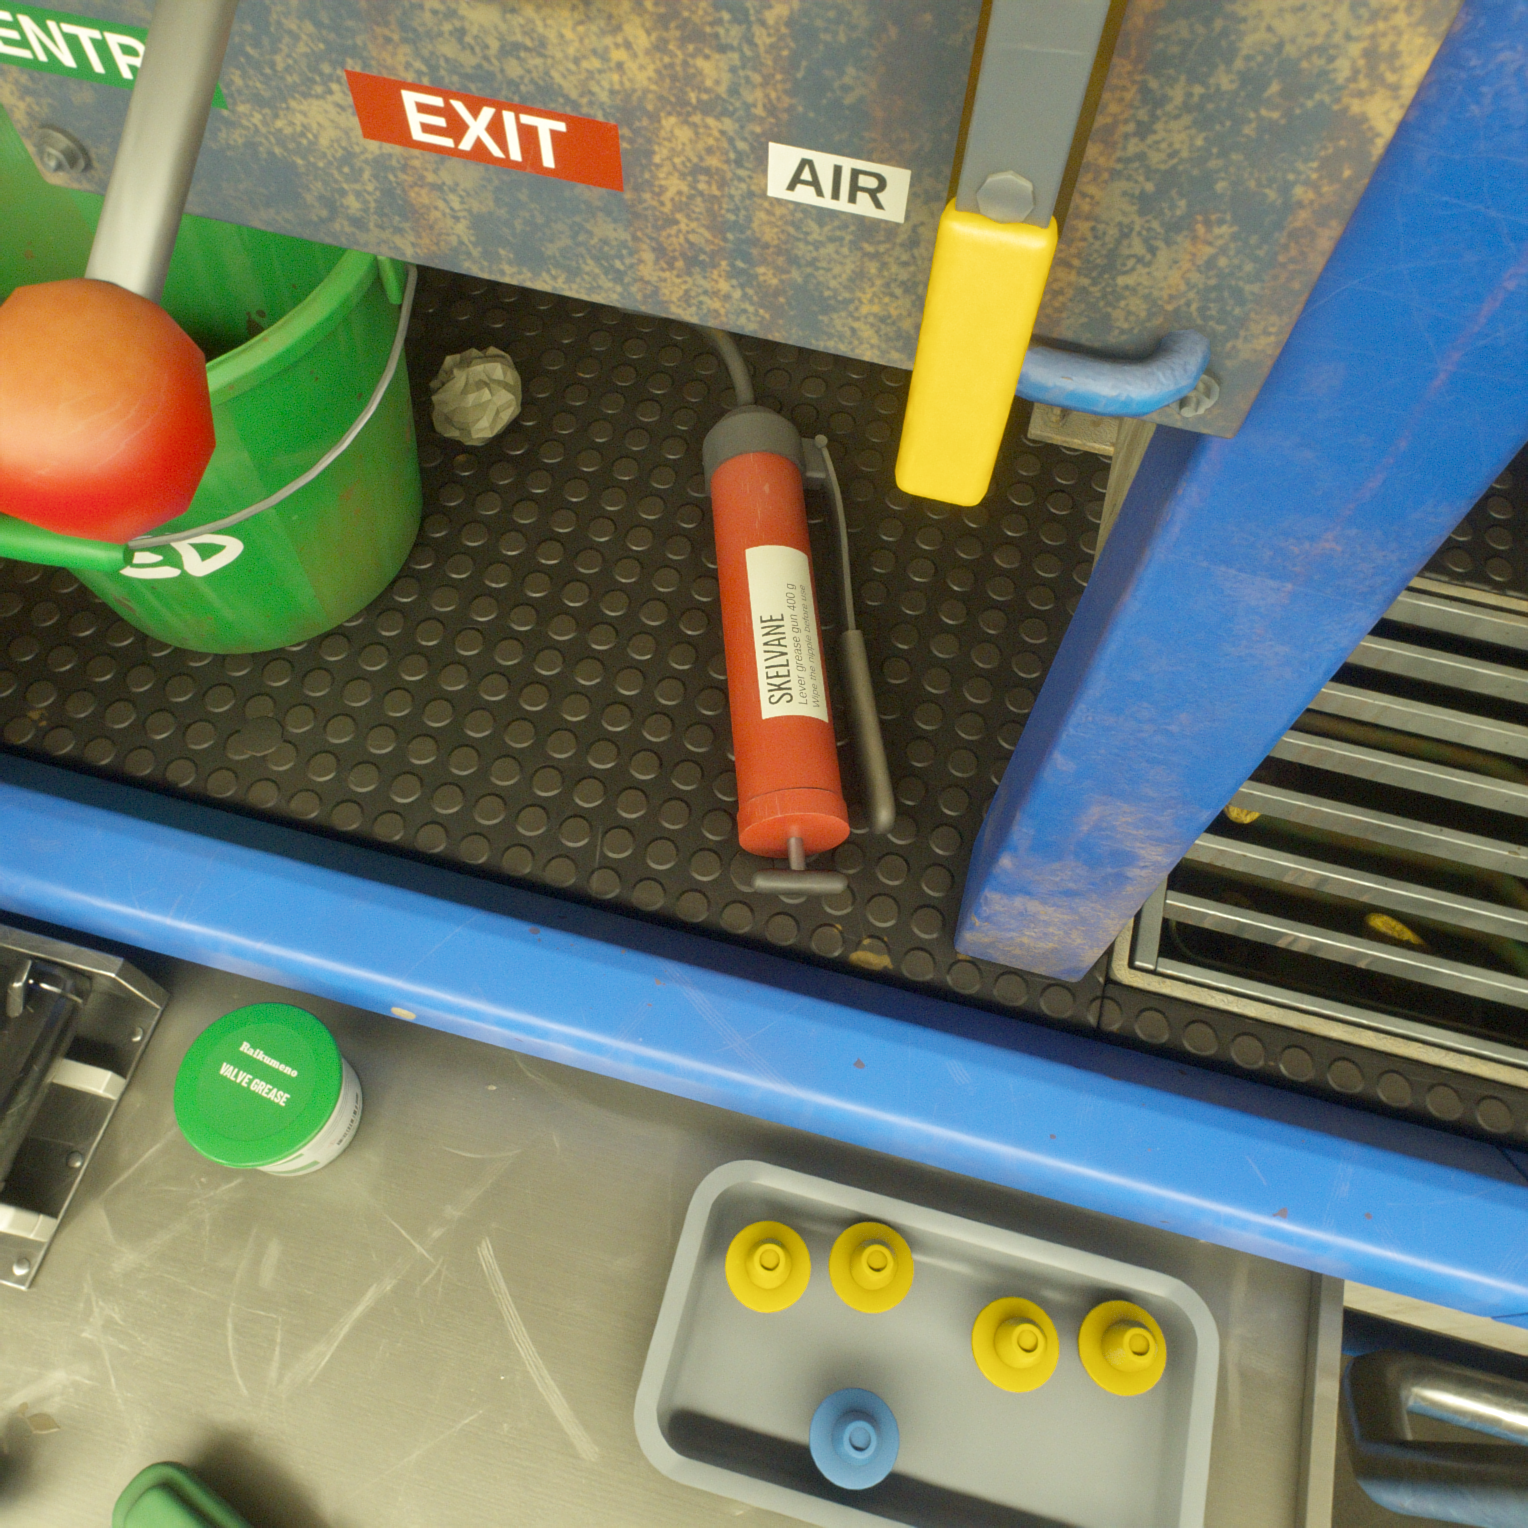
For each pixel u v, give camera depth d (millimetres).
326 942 635
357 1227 675
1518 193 245
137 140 174
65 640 760
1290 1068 663
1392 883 712
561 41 259
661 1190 687
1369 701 765
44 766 715
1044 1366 624
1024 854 556
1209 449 324
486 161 290
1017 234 213
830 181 271
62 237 717
